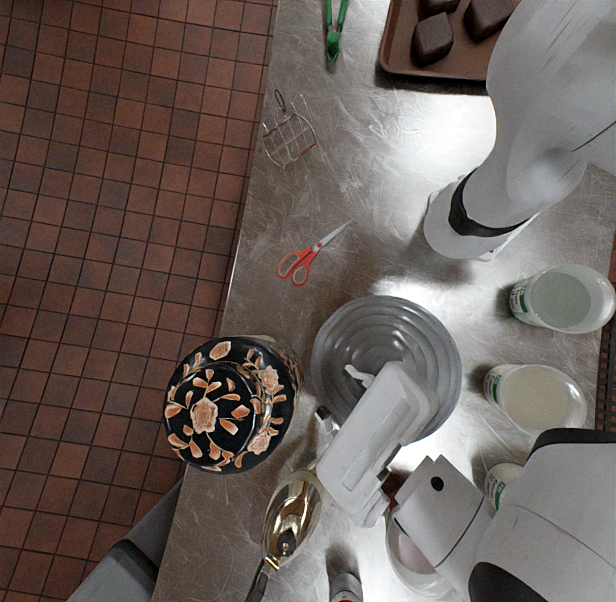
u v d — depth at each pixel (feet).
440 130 2.071
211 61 5.578
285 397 1.327
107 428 5.098
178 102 5.564
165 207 5.403
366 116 2.127
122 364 5.186
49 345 5.320
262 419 1.244
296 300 2.044
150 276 5.302
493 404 1.795
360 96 2.145
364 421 1.213
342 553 1.872
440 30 2.019
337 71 2.176
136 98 5.635
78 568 4.924
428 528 0.961
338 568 1.867
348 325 1.768
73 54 5.795
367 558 1.858
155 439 5.013
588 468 0.785
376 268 2.017
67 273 5.425
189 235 5.315
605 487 0.750
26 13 5.929
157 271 5.312
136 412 5.081
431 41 2.019
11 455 5.183
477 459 1.855
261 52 5.514
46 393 5.241
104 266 5.386
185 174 5.431
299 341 2.014
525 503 0.785
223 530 1.943
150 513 3.305
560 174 1.202
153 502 4.919
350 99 2.149
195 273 5.239
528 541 0.713
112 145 5.590
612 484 0.750
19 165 5.683
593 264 1.909
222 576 1.920
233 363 1.297
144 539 3.051
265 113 2.196
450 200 1.708
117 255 5.388
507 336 1.906
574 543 0.685
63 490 5.058
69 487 5.055
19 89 5.813
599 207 1.938
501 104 1.010
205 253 5.258
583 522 0.710
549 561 0.674
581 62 0.822
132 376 5.150
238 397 1.187
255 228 2.122
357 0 2.208
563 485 0.778
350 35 2.191
